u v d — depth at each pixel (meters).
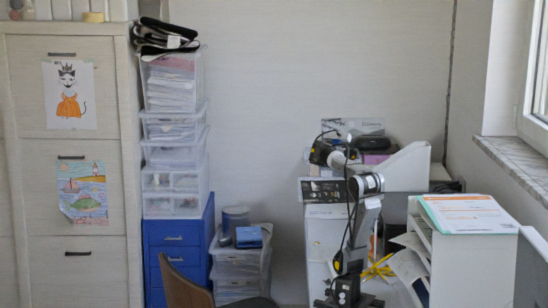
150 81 3.092
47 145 3.094
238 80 3.490
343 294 2.168
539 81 2.635
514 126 2.756
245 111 3.529
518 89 2.760
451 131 3.326
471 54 2.981
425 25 3.407
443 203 2.190
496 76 2.748
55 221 3.183
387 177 2.943
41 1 3.035
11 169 3.116
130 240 3.191
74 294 3.271
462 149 3.118
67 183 3.136
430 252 2.026
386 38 3.426
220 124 3.549
